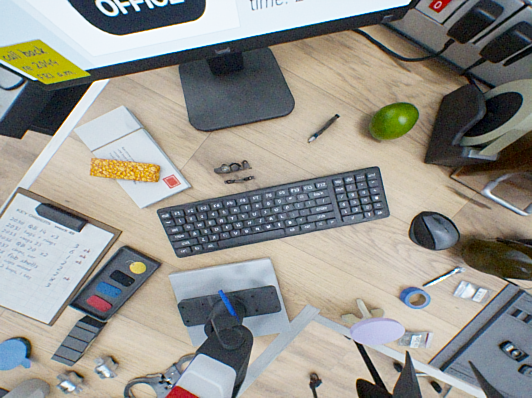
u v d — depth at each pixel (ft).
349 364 4.303
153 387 1.277
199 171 1.163
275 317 1.218
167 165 1.107
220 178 1.169
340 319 1.280
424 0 0.811
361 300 1.242
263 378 4.309
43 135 3.682
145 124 1.129
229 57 0.945
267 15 0.661
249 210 1.135
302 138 1.151
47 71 0.708
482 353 1.312
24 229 1.168
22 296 1.213
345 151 1.163
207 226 1.145
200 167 1.160
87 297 1.224
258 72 1.065
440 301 1.277
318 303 1.266
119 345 1.277
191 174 1.164
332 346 4.249
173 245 1.159
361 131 1.152
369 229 1.217
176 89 1.111
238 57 0.956
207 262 1.224
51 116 1.216
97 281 1.213
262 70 1.064
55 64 0.687
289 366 4.286
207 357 0.723
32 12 0.524
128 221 1.189
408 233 1.224
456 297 1.276
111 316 1.218
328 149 1.160
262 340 1.288
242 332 0.847
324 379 4.334
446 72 1.123
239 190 1.178
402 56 1.110
